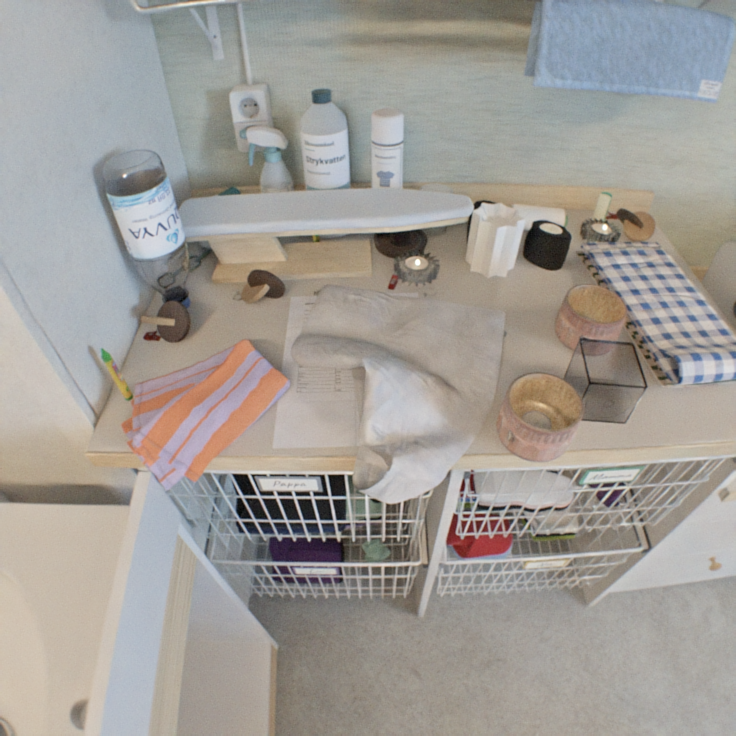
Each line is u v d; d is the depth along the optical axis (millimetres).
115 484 739
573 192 974
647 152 918
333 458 589
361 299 776
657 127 877
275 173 967
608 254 819
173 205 660
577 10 559
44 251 512
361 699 1119
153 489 559
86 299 605
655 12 554
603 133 895
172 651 553
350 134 909
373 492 565
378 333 735
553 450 556
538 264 851
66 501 813
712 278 867
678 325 693
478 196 987
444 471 571
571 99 849
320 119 828
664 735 1004
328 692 1131
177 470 572
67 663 475
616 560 1113
